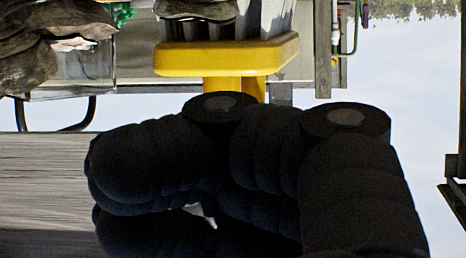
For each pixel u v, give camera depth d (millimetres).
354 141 95
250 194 122
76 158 873
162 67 320
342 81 6460
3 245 901
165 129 106
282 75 841
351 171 88
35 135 872
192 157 105
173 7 251
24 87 289
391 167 91
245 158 105
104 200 119
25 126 2001
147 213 131
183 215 134
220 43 314
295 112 107
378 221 78
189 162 105
